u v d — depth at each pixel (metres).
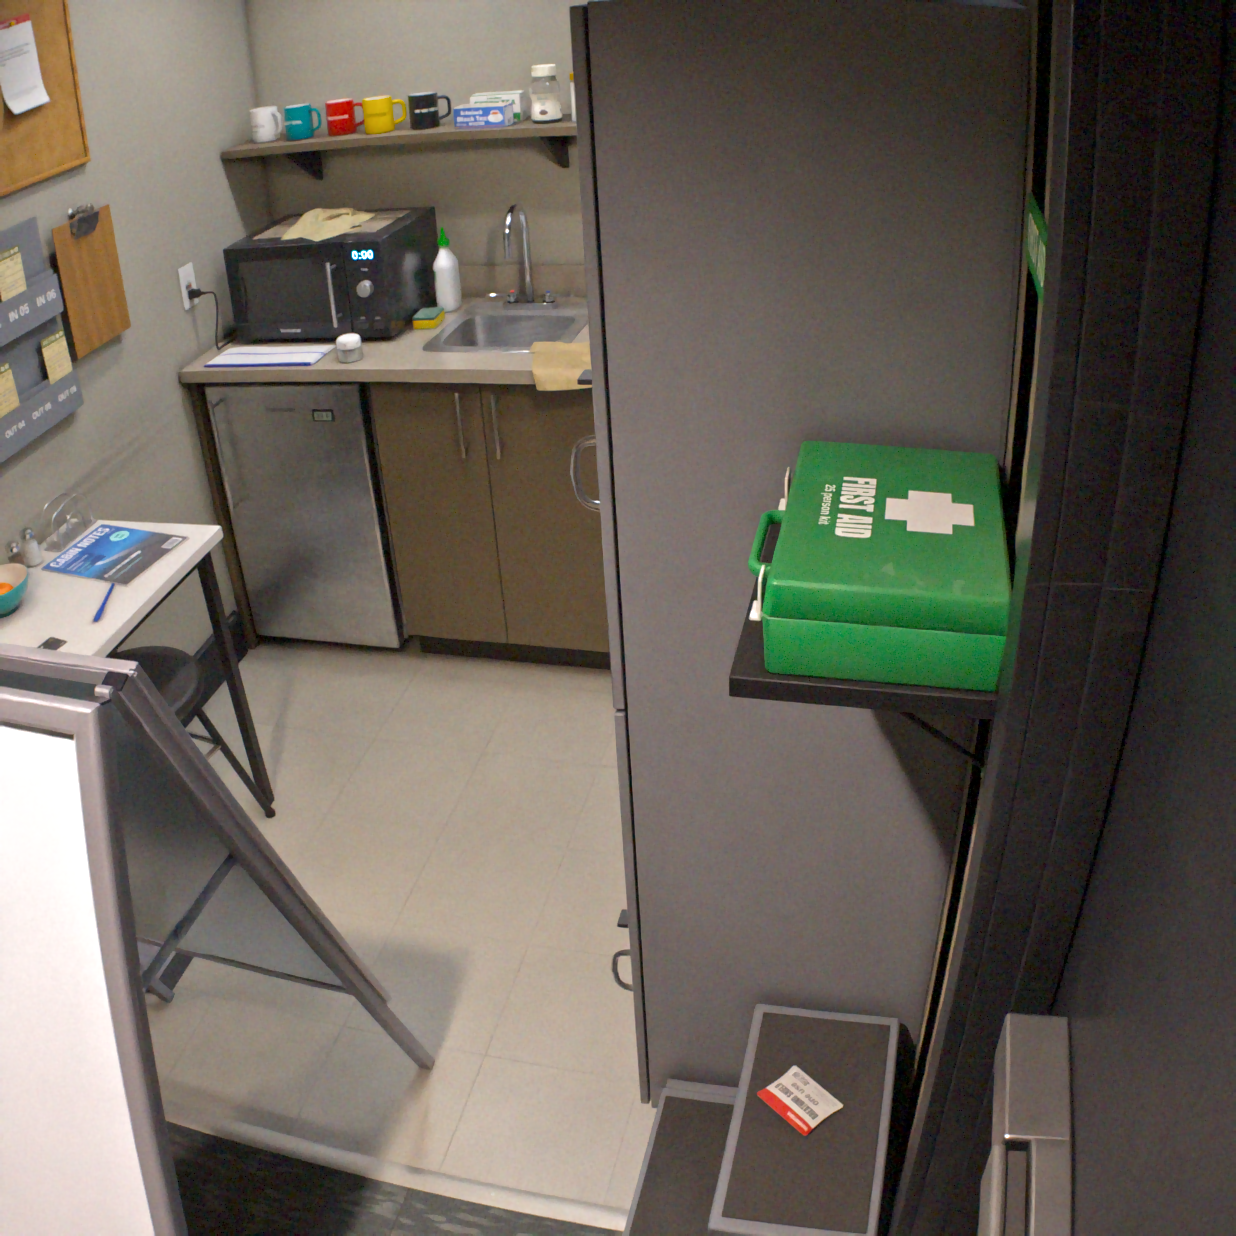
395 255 2.951
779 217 1.137
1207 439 0.647
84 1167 1.326
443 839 2.736
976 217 1.089
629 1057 2.181
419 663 3.369
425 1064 2.144
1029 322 1.019
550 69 2.773
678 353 1.241
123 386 2.744
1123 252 0.664
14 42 2.110
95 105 2.443
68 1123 1.313
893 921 1.601
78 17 2.309
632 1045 2.206
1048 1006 0.996
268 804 2.805
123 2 2.455
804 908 1.624
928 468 1.168
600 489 1.351
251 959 1.943
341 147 2.927
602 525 1.376
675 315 1.219
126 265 2.681
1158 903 0.676
